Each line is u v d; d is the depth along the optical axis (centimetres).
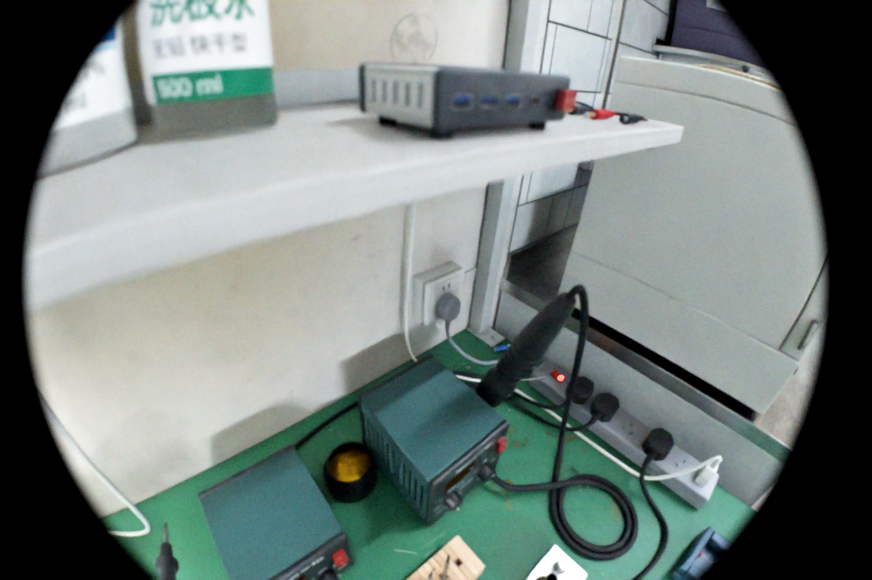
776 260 37.3
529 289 70.6
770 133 33.6
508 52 46.3
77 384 29.9
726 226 41.0
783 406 45.3
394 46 36.9
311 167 13.2
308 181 11.9
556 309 33.1
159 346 34.5
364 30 34.1
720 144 38.6
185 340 36.2
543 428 53.7
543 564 36.9
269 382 46.4
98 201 10.0
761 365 41.6
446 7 38.5
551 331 34.4
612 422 51.3
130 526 36.4
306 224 12.6
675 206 45.3
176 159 14.2
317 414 54.2
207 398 41.0
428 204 51.0
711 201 41.5
